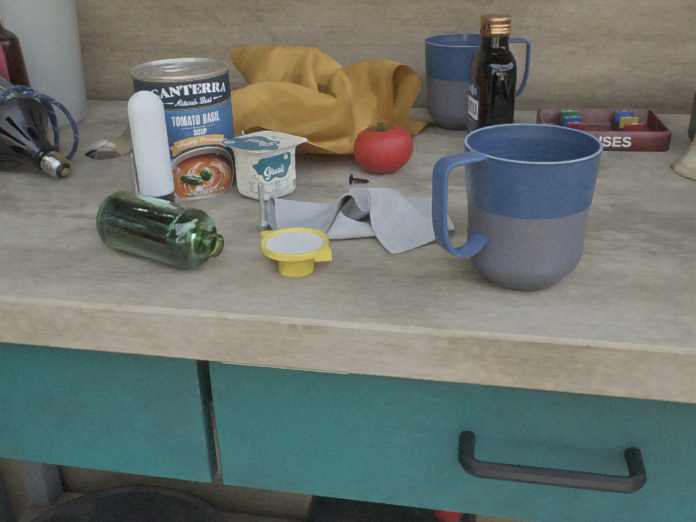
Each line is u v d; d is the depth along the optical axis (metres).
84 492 1.418
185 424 0.616
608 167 0.748
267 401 0.589
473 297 0.511
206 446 0.623
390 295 0.517
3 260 0.583
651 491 0.559
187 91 0.650
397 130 0.722
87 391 0.620
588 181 0.473
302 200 0.685
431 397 0.559
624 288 0.518
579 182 0.468
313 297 0.517
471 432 0.565
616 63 0.913
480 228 0.501
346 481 0.610
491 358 0.474
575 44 0.913
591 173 0.472
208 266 0.565
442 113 0.861
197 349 0.515
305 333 0.493
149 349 0.523
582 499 0.574
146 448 0.636
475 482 0.586
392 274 0.546
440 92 0.853
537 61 0.930
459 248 0.502
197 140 0.670
